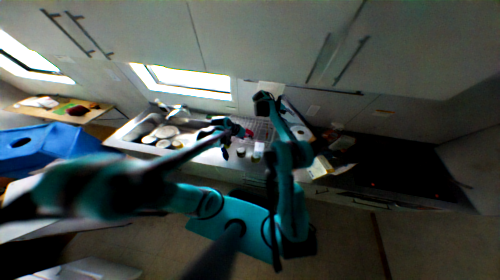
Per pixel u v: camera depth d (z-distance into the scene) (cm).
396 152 109.5
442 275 88.8
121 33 49.8
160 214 42.7
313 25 37.5
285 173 34.2
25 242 115.6
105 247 126.7
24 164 104.1
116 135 112.3
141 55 56.5
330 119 109.0
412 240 109.3
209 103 120.1
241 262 122.9
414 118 92.7
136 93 128.1
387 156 106.6
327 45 41.0
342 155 106.4
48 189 14.4
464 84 43.2
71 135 124.7
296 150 31.8
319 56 40.8
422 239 103.6
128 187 13.3
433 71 41.7
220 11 38.6
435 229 98.3
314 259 125.8
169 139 133.9
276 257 35.2
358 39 38.3
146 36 49.0
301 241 37.6
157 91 119.7
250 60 49.6
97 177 15.0
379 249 131.4
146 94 125.9
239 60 50.3
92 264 108.0
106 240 130.0
